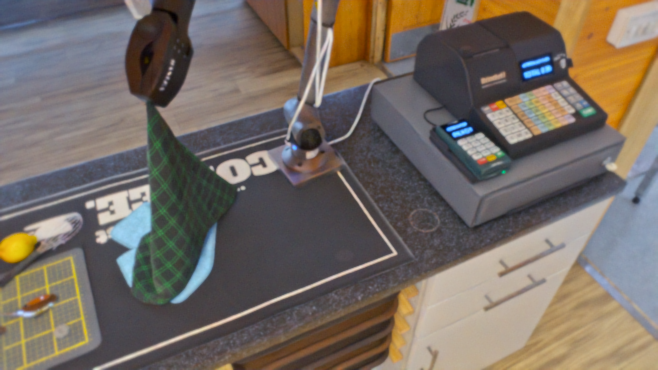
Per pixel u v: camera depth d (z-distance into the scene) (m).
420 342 1.202
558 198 1.076
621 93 1.412
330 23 0.907
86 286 0.905
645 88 1.426
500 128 1.004
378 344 1.231
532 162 1.005
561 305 1.912
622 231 2.182
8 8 3.829
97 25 3.603
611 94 1.390
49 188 1.099
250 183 1.106
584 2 1.078
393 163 1.159
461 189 0.989
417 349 1.224
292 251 0.969
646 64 1.371
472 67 1.023
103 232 1.003
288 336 0.867
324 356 1.133
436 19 3.158
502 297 1.255
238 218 1.029
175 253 0.849
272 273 0.931
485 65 1.033
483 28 1.110
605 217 2.243
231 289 0.906
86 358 0.807
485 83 1.039
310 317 0.868
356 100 1.342
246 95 2.944
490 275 1.124
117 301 0.886
